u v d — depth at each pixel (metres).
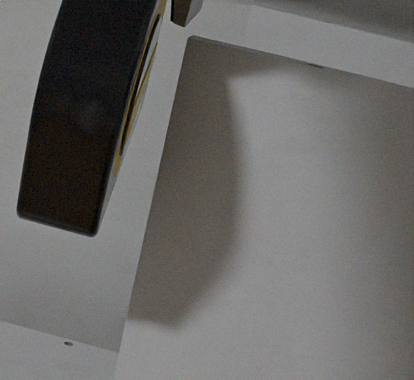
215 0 0.892
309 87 0.475
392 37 0.814
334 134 0.478
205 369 0.513
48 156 0.415
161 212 0.498
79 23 0.399
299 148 0.482
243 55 0.476
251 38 0.814
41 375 0.831
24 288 0.977
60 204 0.429
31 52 0.925
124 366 0.519
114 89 0.400
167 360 0.515
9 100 0.937
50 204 0.430
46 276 0.971
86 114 0.403
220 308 0.505
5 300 0.983
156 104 0.920
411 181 0.478
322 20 0.817
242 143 0.485
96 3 0.403
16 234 0.966
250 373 0.511
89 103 0.401
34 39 0.921
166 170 0.493
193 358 0.513
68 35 0.398
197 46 0.478
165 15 0.901
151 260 0.504
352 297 0.495
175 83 0.914
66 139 0.409
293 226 0.491
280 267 0.496
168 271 0.504
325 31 0.805
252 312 0.503
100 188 0.422
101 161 0.414
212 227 0.496
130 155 0.934
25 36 0.922
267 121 0.481
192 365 0.514
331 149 0.480
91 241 0.957
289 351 0.505
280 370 0.508
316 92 0.475
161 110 0.921
